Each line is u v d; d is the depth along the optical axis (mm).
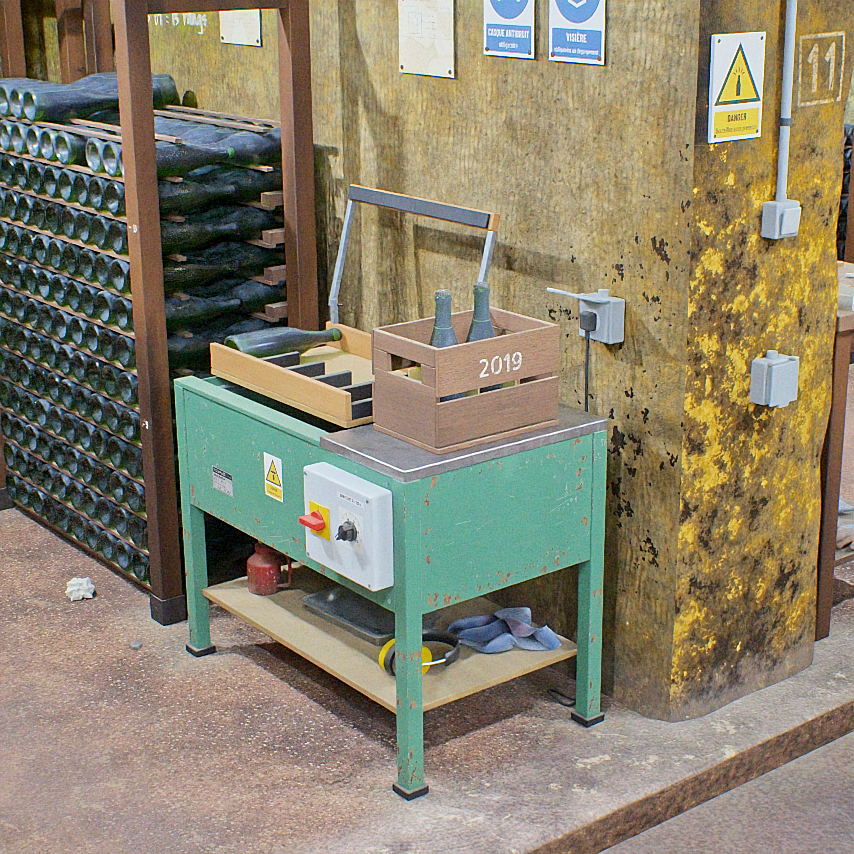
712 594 3532
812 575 3760
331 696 3709
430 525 3132
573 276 3520
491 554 3254
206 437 3669
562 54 3396
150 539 4057
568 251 3517
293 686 3759
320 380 3540
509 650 3531
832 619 4093
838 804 3391
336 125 4129
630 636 3598
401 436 3231
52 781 3349
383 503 3092
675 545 3428
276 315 4162
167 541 4037
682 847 3239
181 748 3480
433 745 3482
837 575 4368
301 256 4085
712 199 3229
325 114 4159
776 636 3721
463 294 3842
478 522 3210
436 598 3188
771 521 3598
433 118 3804
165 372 3918
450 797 3274
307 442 3320
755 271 3358
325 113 4158
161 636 4032
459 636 3555
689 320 3273
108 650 3955
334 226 4226
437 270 3905
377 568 3121
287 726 3571
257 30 4321
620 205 3357
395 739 3510
